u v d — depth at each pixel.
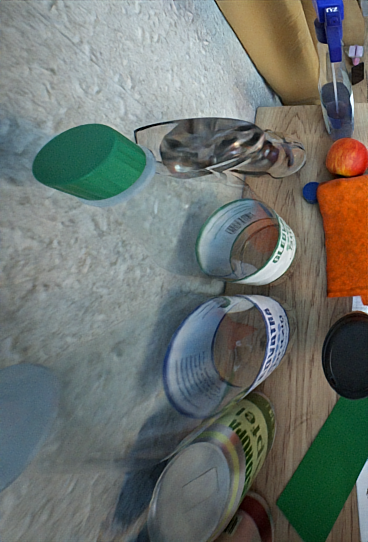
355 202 0.371
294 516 0.249
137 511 0.202
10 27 0.140
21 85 0.144
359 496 0.257
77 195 0.114
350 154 0.378
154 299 0.230
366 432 0.280
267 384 0.299
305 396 0.295
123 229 0.203
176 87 0.275
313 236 0.386
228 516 0.184
